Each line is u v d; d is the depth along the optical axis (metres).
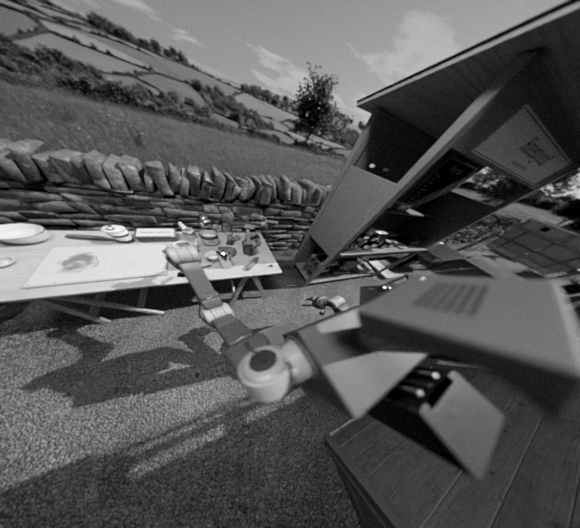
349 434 0.909
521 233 2.811
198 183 1.165
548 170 0.821
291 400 1.037
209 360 1.093
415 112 0.653
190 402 0.921
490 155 0.608
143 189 1.107
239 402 0.970
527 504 0.456
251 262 0.910
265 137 27.878
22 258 0.648
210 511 0.689
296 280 1.882
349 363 0.261
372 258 2.724
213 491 0.726
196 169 1.153
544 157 0.708
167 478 0.723
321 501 0.775
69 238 0.774
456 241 4.344
